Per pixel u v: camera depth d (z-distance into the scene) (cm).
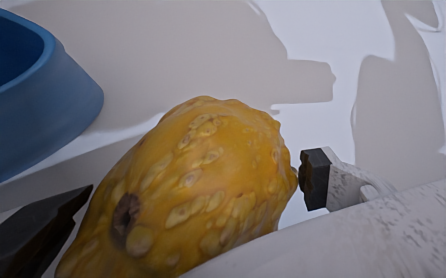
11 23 7.8
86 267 5.6
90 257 5.6
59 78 8.3
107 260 5.5
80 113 10.9
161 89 15.4
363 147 20.5
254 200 6.2
